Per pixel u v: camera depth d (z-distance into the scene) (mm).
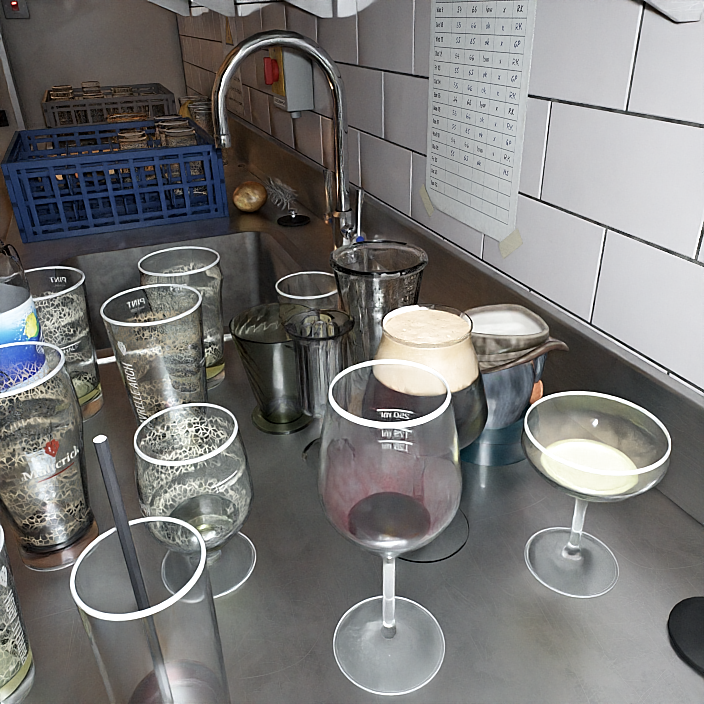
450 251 830
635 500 552
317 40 1178
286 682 410
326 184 1116
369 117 1028
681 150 493
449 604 461
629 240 560
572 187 615
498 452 588
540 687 403
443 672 414
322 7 1064
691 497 526
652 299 549
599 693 399
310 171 1306
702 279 498
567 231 635
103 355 801
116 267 1170
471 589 472
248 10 1582
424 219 918
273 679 412
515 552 503
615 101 544
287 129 1470
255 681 411
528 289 717
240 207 1347
